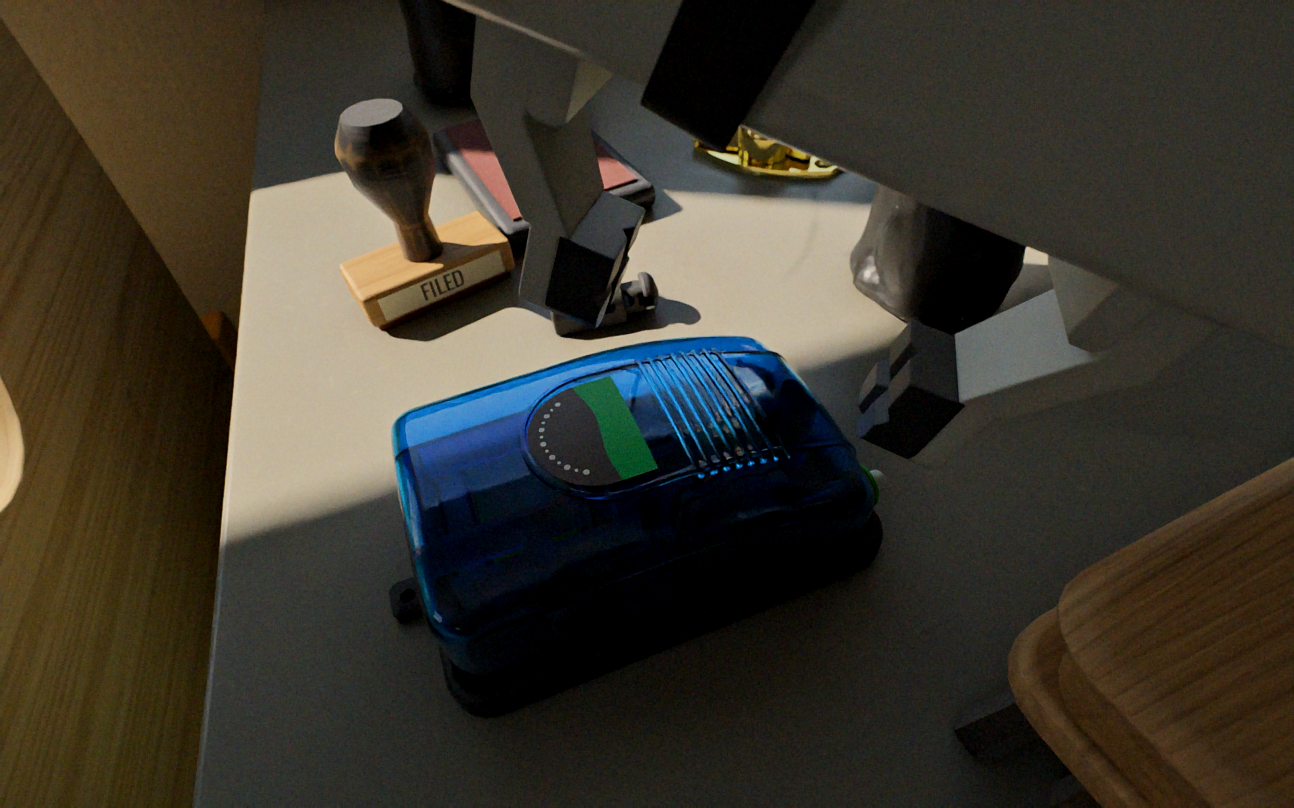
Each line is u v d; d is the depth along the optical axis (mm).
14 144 334
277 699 145
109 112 533
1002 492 169
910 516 166
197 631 352
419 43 319
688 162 287
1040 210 73
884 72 67
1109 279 78
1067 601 91
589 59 76
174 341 424
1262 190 66
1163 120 64
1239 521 94
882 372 121
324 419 200
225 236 628
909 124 70
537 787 131
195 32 514
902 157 73
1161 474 170
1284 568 89
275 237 268
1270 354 194
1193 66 61
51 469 286
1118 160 67
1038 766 128
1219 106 62
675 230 254
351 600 160
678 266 239
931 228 188
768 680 142
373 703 144
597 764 133
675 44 70
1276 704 79
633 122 315
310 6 453
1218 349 197
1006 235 77
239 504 181
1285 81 60
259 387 211
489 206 253
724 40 67
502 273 236
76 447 305
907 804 125
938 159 72
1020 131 68
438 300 228
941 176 73
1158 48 61
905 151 72
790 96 71
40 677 250
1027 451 177
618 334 217
